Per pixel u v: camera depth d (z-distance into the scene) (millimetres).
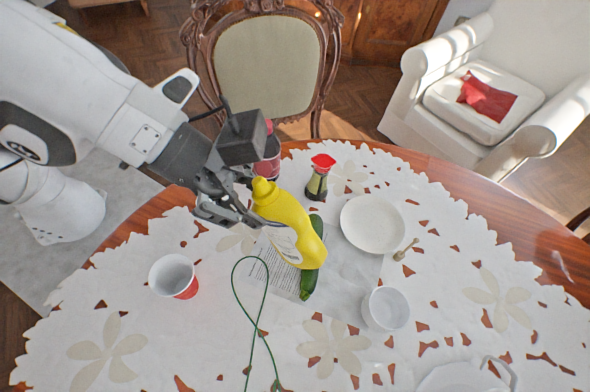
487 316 613
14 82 247
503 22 1692
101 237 707
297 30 929
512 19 1657
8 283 636
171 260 531
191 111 1953
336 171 787
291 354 546
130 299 575
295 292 607
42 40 244
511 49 1717
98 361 517
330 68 1069
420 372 547
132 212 749
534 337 598
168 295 489
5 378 1115
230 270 622
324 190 701
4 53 235
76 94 264
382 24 2097
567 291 656
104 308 563
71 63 256
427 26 2096
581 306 639
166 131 318
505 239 716
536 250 706
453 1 2205
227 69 931
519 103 1555
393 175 795
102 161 825
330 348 557
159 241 644
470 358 566
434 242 695
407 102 1703
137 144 297
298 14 911
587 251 716
